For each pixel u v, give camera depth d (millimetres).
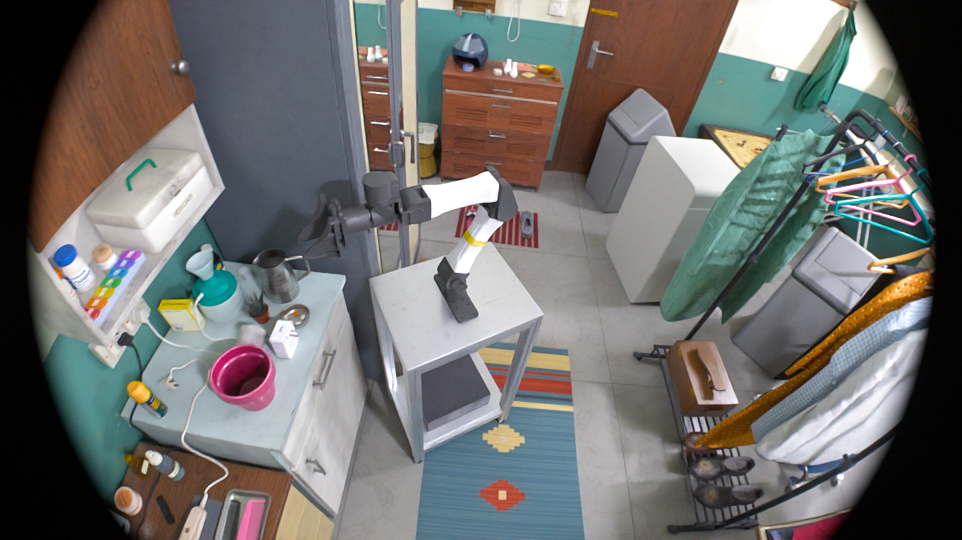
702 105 2855
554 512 1547
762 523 1533
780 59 2550
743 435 1316
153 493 831
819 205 1353
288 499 946
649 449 1767
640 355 2076
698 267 1612
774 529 895
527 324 1214
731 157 2579
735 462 1566
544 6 2472
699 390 1687
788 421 977
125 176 801
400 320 1153
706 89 2766
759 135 2912
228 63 815
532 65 2711
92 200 748
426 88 2909
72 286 678
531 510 1547
